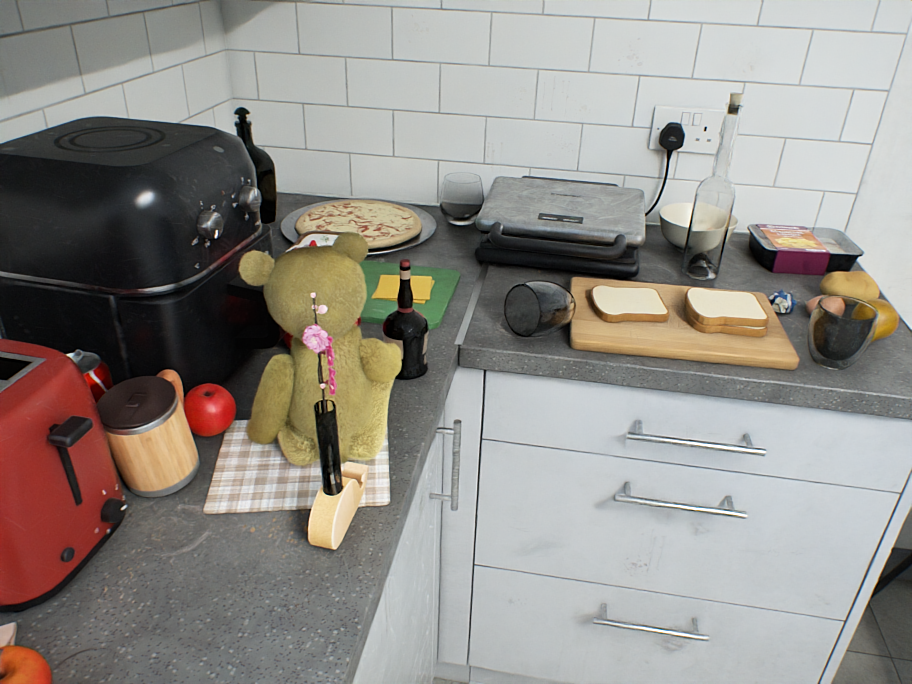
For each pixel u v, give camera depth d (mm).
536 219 1293
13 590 632
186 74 1401
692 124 1453
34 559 632
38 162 794
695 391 1060
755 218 1532
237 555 718
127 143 858
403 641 1032
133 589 678
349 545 734
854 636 1756
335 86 1545
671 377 1055
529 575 1327
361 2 1455
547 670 1446
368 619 677
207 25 1458
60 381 643
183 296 828
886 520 1139
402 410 941
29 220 792
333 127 1589
